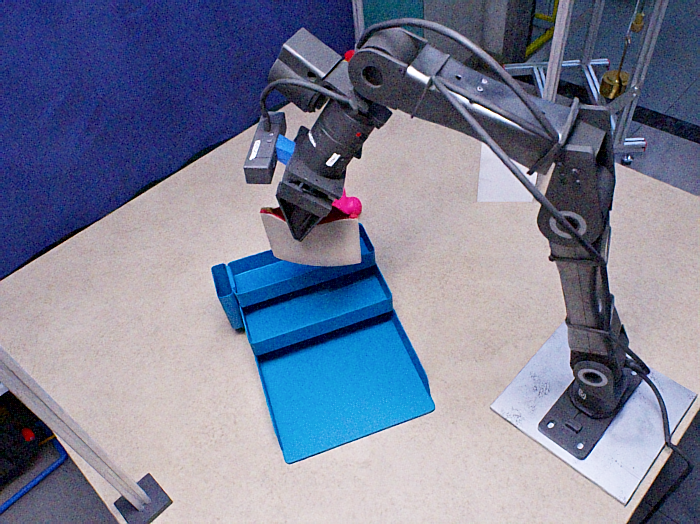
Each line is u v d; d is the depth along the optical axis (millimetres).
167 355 991
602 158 605
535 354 921
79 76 1080
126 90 1157
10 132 1039
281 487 823
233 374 954
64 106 1077
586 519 760
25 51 986
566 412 841
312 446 854
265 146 695
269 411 854
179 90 1255
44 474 1684
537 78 2670
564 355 915
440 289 1036
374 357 947
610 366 748
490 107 537
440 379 916
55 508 1631
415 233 1133
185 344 1003
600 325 702
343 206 1151
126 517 801
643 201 1138
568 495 782
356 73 598
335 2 1447
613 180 613
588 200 564
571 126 553
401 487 808
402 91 585
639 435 820
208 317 1038
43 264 1165
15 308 1092
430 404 882
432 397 896
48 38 1006
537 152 563
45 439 1740
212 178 1301
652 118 2568
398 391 902
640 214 1115
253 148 692
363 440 859
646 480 786
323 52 642
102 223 1232
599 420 829
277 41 1377
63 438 635
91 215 1227
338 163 696
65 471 1702
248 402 918
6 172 1068
